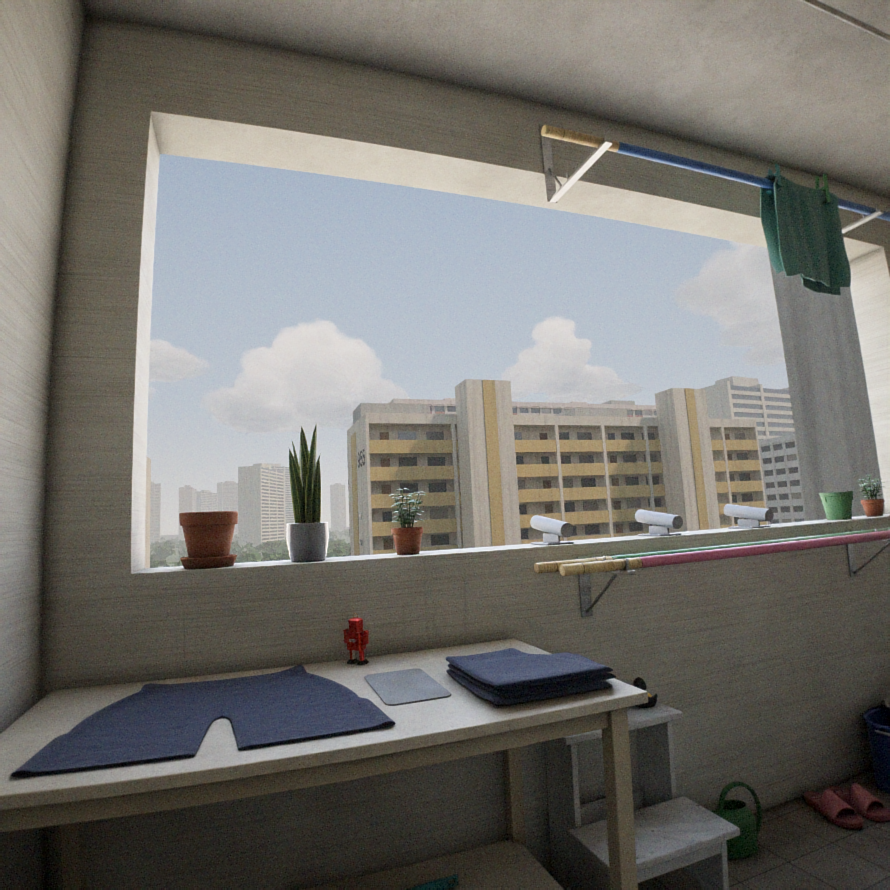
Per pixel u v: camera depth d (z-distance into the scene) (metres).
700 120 2.112
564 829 1.498
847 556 2.180
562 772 1.514
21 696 1.135
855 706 2.084
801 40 1.715
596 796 1.671
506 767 1.520
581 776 1.664
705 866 1.423
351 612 1.517
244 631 1.421
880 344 2.613
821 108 2.039
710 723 1.846
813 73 1.860
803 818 1.787
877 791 1.898
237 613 1.422
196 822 1.316
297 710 1.060
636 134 2.135
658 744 1.617
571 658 1.228
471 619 1.625
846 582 2.158
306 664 1.434
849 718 2.065
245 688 1.218
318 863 1.391
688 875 1.555
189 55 1.594
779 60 1.803
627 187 2.075
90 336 1.402
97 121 1.481
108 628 1.320
